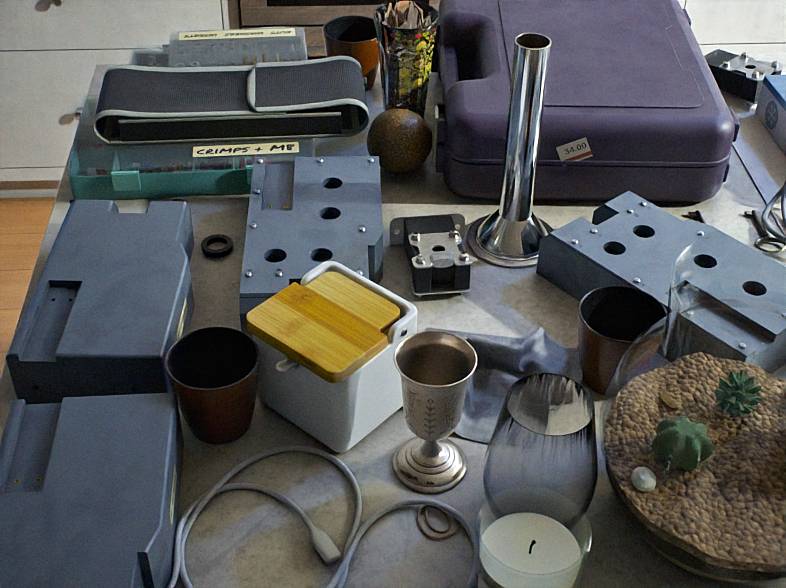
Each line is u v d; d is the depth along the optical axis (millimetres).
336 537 876
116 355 945
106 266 1040
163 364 951
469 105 1200
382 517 892
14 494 823
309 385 911
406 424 973
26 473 849
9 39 2520
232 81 1307
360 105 1245
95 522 803
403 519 891
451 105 1212
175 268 1039
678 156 1197
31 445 872
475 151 1194
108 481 834
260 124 1249
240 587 837
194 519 883
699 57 1298
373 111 1401
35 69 2572
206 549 865
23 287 2570
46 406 906
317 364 878
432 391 841
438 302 1106
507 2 1404
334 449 937
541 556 784
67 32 2518
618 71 1263
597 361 973
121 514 809
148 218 1102
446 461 920
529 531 802
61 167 2747
